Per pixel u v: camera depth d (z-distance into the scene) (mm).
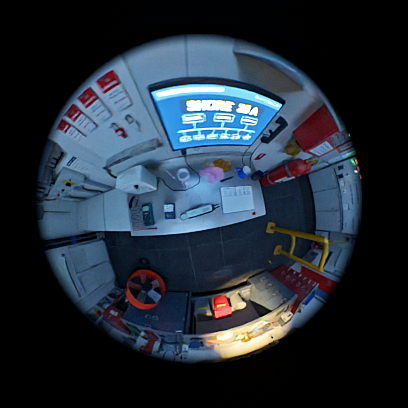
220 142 406
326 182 892
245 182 666
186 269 1255
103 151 303
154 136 374
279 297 490
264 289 769
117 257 1218
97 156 315
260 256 1290
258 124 264
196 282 1214
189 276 1233
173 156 629
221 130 319
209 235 1350
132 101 152
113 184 770
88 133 152
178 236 1339
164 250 1298
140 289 714
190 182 657
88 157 273
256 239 1341
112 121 184
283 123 225
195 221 620
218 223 620
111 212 750
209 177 648
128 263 1217
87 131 136
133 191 526
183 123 261
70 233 503
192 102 178
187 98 162
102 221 728
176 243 1322
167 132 290
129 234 1312
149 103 195
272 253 1292
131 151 375
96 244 1002
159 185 651
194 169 672
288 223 1382
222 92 145
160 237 1329
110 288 830
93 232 1016
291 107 164
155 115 261
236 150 649
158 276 1111
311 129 180
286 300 378
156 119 283
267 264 1256
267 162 900
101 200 765
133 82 88
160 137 395
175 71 100
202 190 651
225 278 1230
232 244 1331
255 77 101
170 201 636
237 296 926
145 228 603
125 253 1248
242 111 211
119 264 1194
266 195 1458
